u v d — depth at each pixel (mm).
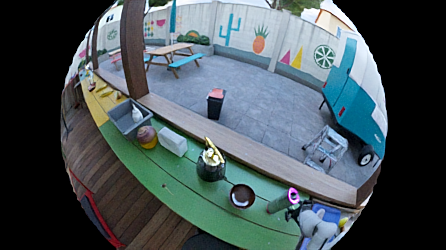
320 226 192
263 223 449
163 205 1178
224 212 479
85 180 965
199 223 429
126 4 366
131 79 766
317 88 4512
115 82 1083
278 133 2307
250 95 3219
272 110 2855
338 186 530
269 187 586
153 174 553
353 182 1508
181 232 994
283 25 3713
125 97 978
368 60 817
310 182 562
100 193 979
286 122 2598
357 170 1729
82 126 1629
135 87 829
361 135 1653
